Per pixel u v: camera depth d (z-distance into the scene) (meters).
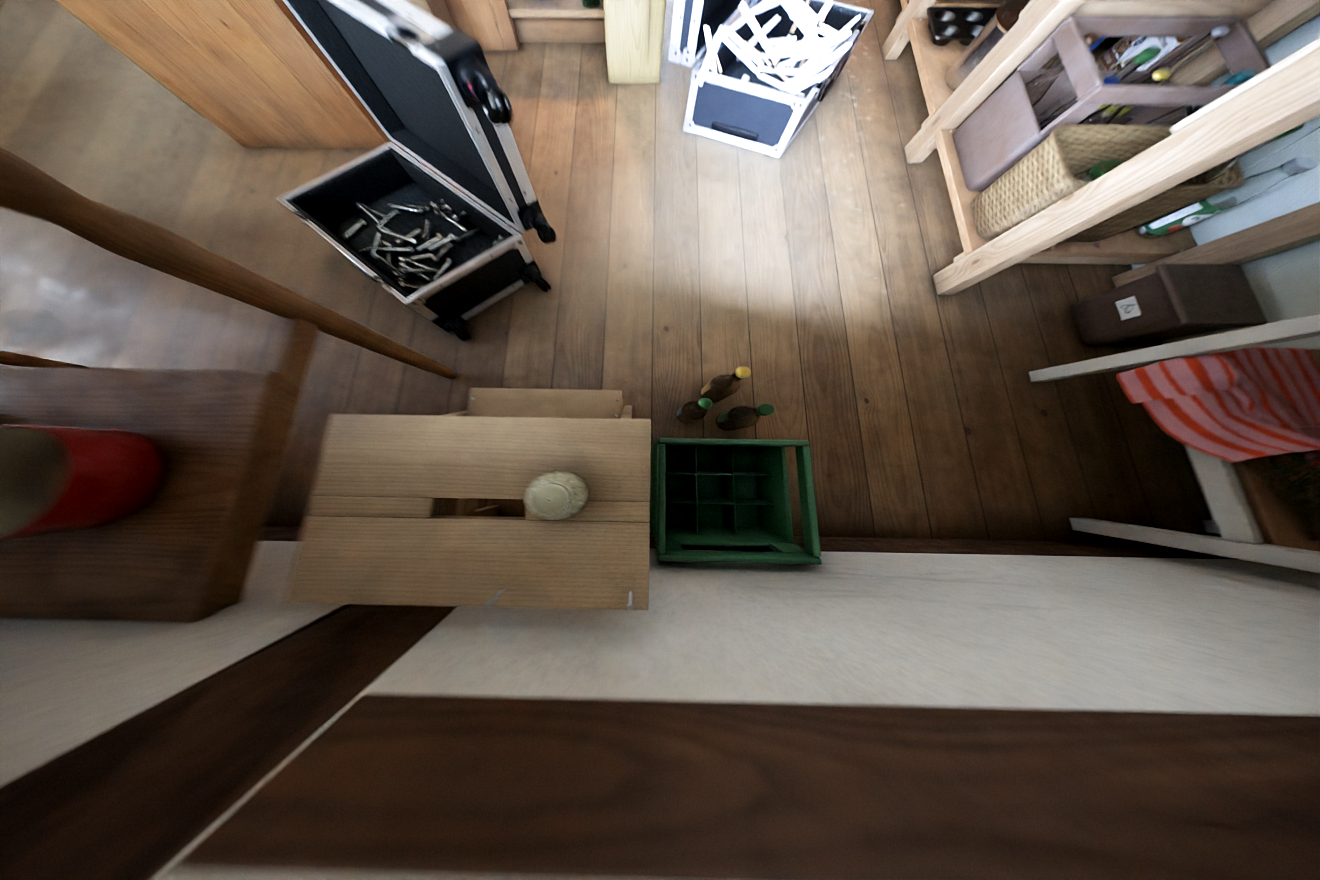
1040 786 0.202
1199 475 0.643
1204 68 0.836
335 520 0.380
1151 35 0.737
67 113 1.169
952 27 1.049
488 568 0.367
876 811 0.186
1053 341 0.941
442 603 0.358
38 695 0.262
